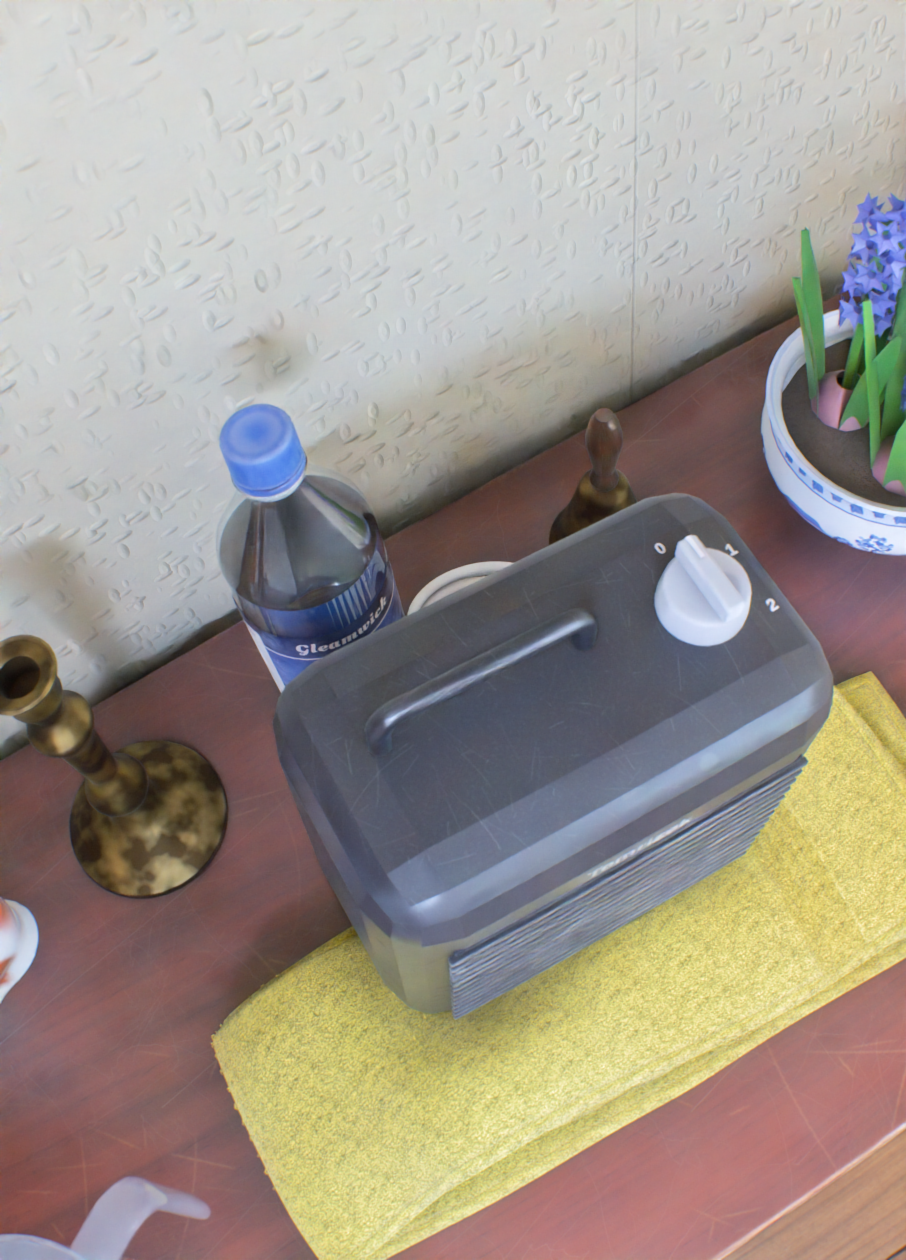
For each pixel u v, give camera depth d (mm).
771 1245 1322
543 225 684
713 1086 630
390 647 493
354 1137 592
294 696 488
